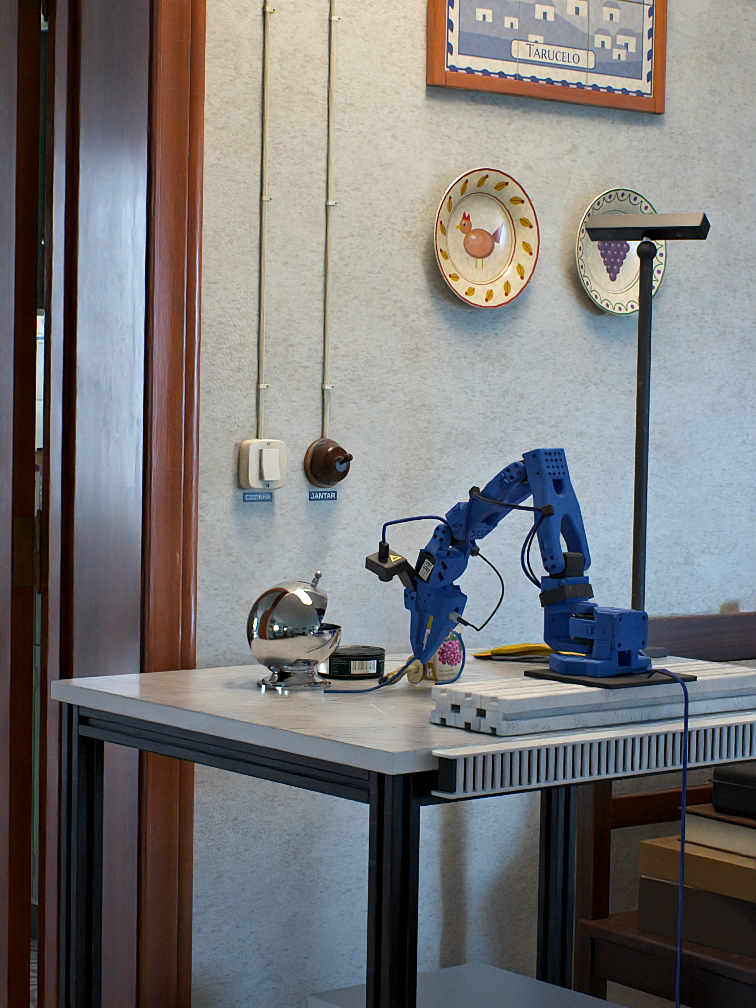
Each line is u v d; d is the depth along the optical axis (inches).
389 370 128.04
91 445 121.90
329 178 124.43
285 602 107.33
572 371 136.78
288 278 123.35
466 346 131.48
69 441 123.60
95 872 109.50
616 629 99.98
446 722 97.42
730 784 131.80
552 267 135.33
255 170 121.62
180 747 102.06
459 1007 108.58
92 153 121.32
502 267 132.53
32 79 124.50
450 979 113.69
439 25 127.99
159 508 118.45
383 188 127.09
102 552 121.25
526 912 136.79
